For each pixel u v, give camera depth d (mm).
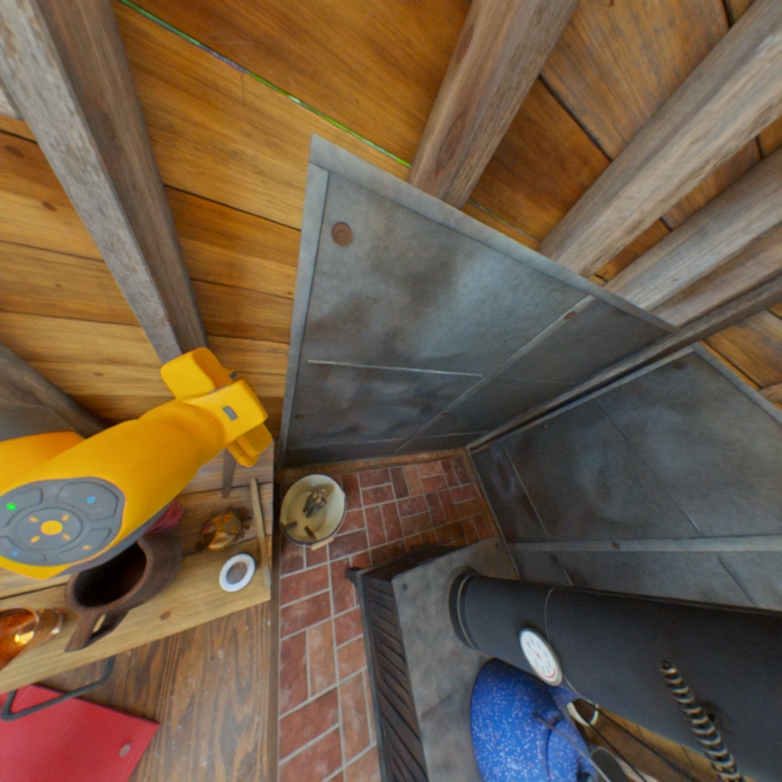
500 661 605
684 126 382
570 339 698
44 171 316
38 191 330
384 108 337
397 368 614
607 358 895
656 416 900
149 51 261
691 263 619
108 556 221
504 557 795
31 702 632
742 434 734
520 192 476
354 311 422
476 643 557
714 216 588
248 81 292
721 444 768
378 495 1337
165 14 246
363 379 626
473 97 272
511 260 405
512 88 249
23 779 578
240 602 553
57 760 606
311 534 918
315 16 266
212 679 777
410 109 344
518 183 461
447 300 451
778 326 777
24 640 410
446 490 1541
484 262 396
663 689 291
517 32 223
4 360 502
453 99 304
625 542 965
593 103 384
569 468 1157
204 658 793
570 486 1151
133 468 182
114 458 178
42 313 466
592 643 361
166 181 350
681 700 249
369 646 813
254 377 782
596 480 1060
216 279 487
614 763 919
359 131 351
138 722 678
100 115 224
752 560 713
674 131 392
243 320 585
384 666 709
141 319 373
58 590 462
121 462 179
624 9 310
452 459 1707
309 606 967
